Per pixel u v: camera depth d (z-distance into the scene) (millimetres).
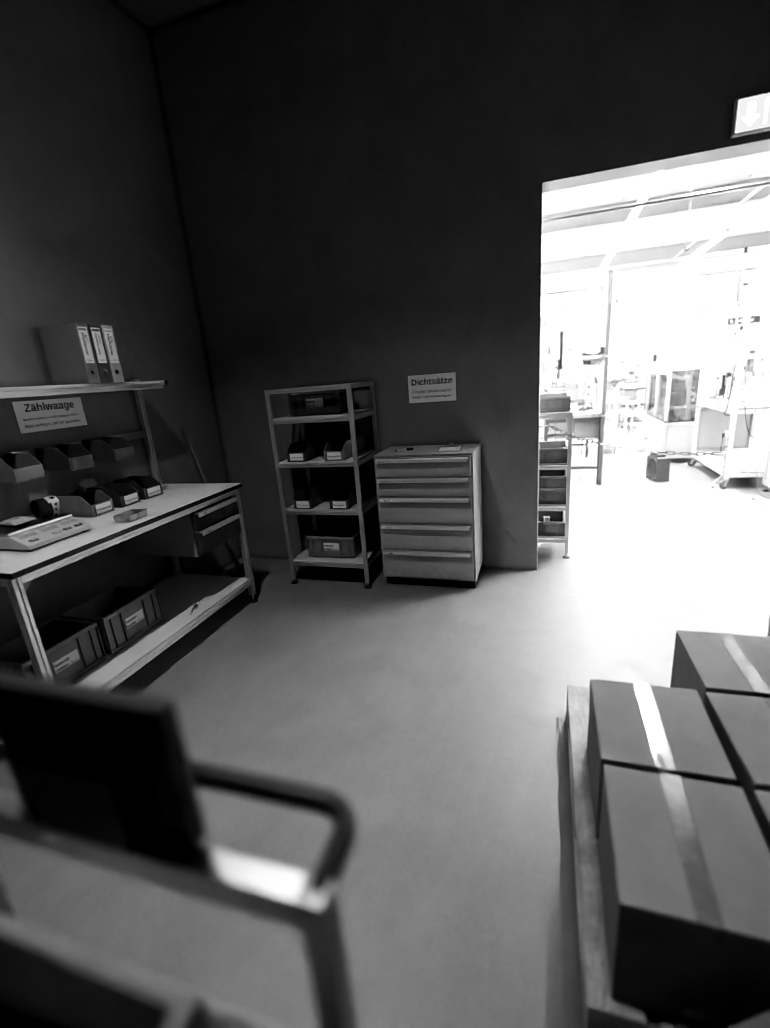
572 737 1862
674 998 1035
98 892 1570
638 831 1155
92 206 3025
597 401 6647
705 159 2833
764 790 1253
